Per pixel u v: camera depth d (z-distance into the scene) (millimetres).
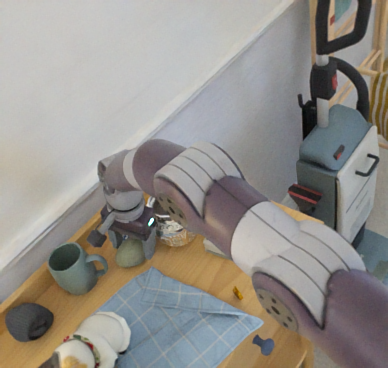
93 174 969
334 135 1244
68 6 799
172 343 797
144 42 970
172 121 1134
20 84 778
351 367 399
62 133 882
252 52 1314
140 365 783
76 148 922
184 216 489
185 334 806
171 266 917
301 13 1462
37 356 839
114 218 790
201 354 774
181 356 779
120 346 764
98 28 865
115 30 898
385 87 1377
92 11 841
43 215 912
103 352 719
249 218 454
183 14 1035
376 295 403
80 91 882
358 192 1336
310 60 1630
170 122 1129
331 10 1407
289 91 1583
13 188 837
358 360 391
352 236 1461
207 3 1087
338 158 1221
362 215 1470
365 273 421
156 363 780
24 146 825
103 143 976
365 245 1669
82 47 851
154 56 1007
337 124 1270
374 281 417
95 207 1023
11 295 888
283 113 1605
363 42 1982
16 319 834
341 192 1242
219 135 1326
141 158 557
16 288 923
